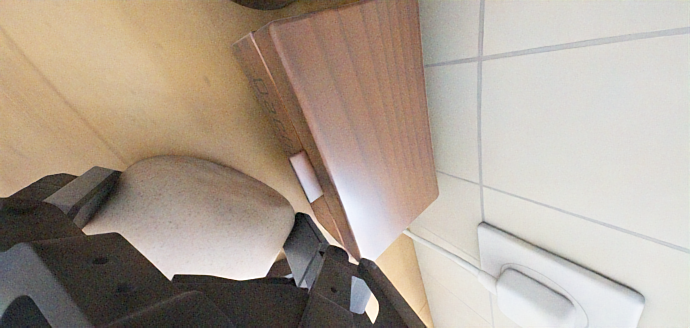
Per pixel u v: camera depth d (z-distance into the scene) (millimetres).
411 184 176
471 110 165
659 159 115
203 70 145
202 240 93
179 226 90
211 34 144
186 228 91
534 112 139
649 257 136
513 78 138
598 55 112
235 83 155
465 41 148
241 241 100
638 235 135
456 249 261
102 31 121
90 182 83
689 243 122
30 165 118
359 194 144
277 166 184
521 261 189
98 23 120
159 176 97
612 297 152
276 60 103
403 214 178
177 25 135
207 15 141
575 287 167
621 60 108
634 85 109
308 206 210
